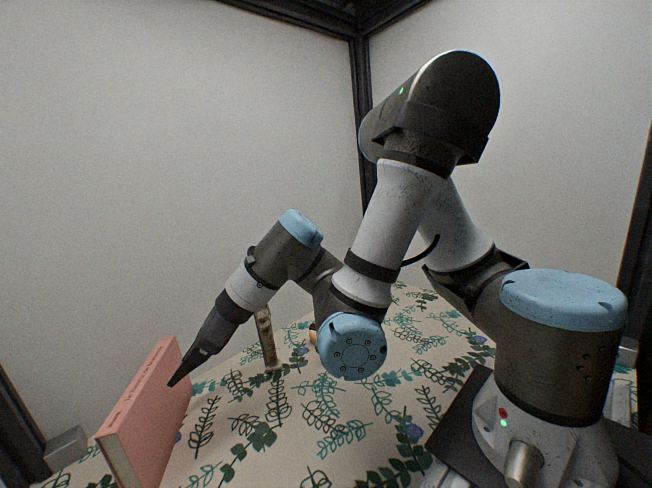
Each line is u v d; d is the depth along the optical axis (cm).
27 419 36.5
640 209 39.2
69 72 35.8
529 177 51.3
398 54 63.6
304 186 65.5
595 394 22.1
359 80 69.4
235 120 51.9
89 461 38.8
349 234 79.4
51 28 34.1
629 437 28.7
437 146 19.1
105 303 41.9
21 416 35.2
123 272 43.0
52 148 35.7
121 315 43.6
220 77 49.0
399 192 20.8
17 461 35.2
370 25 62.9
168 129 44.5
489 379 30.7
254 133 54.9
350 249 24.5
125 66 39.7
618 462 26.6
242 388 49.0
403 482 31.3
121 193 41.4
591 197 45.5
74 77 36.2
